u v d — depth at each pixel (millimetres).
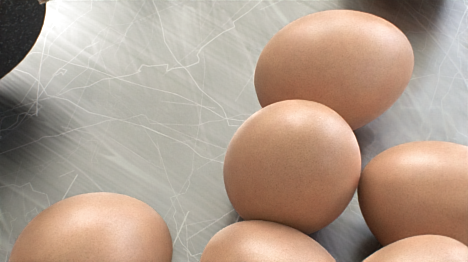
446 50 395
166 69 391
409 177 321
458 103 383
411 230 320
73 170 369
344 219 359
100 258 304
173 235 356
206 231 357
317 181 314
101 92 385
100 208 314
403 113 381
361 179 337
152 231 320
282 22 402
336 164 315
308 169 312
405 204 320
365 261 289
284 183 315
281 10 405
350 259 352
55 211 314
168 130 377
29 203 362
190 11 404
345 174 319
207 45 396
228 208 361
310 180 314
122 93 385
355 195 364
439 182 317
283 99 350
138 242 313
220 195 364
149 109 382
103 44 396
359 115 351
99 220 310
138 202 328
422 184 319
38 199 363
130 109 382
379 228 329
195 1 407
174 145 374
